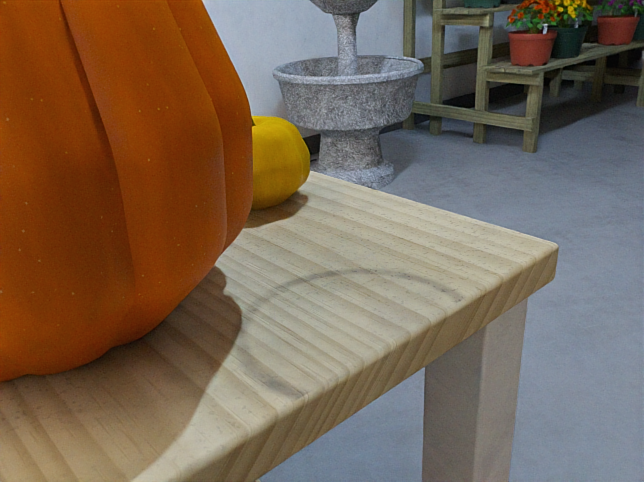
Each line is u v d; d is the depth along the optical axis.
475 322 0.337
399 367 0.297
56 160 0.196
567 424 1.216
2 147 0.188
